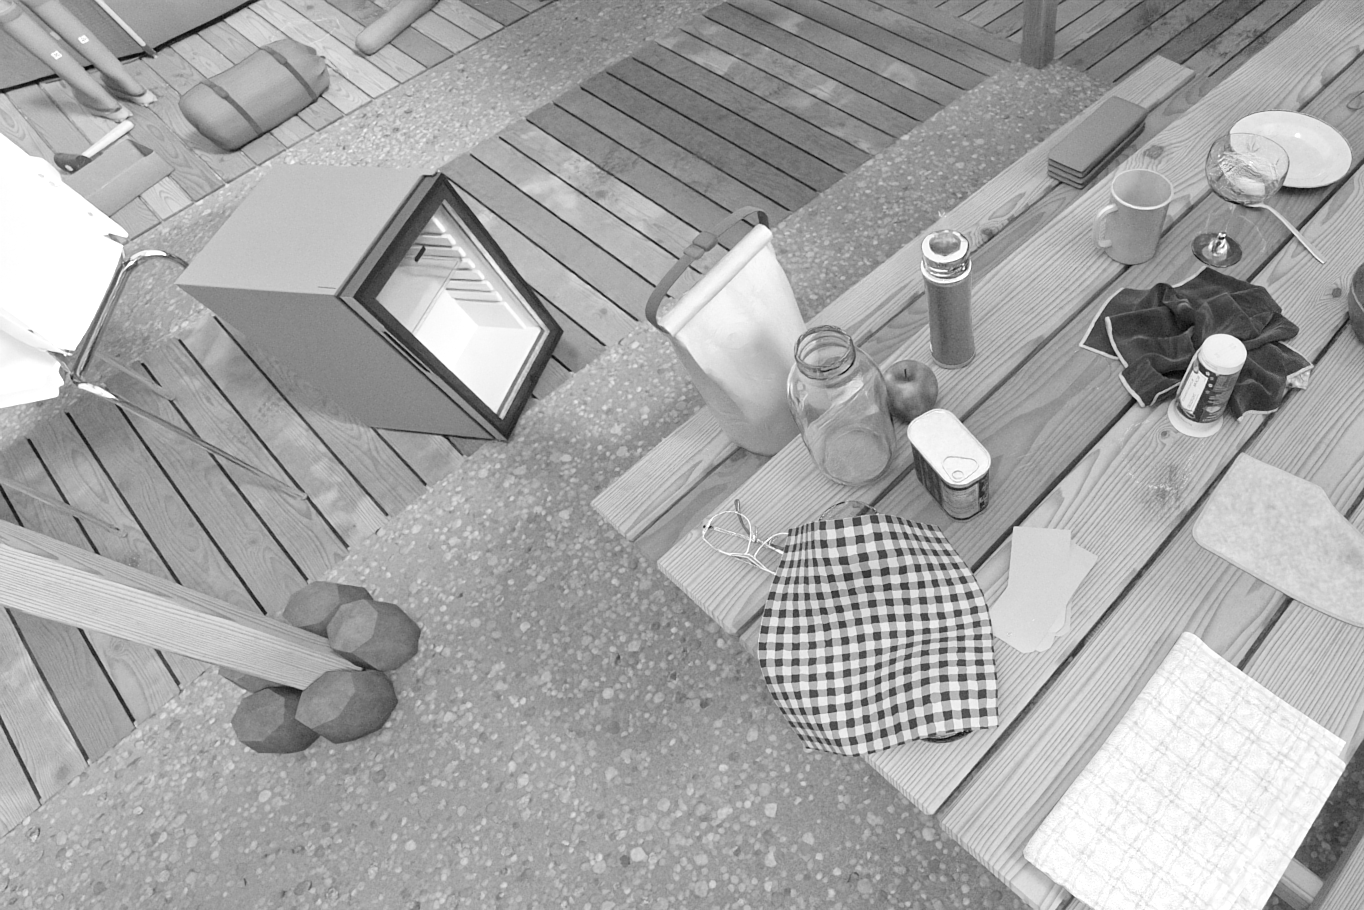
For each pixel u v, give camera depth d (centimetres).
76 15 231.3
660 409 173.1
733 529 74.0
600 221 201.6
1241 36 237.3
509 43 243.4
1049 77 227.7
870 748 64.2
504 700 143.5
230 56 245.4
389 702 140.1
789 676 67.2
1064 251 90.0
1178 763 62.4
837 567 64.0
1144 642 68.5
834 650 68.3
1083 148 135.3
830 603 66.8
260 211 132.7
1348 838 131.0
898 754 64.4
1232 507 73.9
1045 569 70.4
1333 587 70.3
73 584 95.8
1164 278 87.9
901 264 129.4
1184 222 92.2
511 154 216.0
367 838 132.3
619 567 155.6
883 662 66.4
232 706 143.3
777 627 69.3
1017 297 86.7
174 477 167.5
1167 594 70.5
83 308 125.2
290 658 130.4
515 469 166.7
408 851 131.4
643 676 145.4
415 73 236.2
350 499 163.8
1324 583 70.5
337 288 123.1
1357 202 93.9
